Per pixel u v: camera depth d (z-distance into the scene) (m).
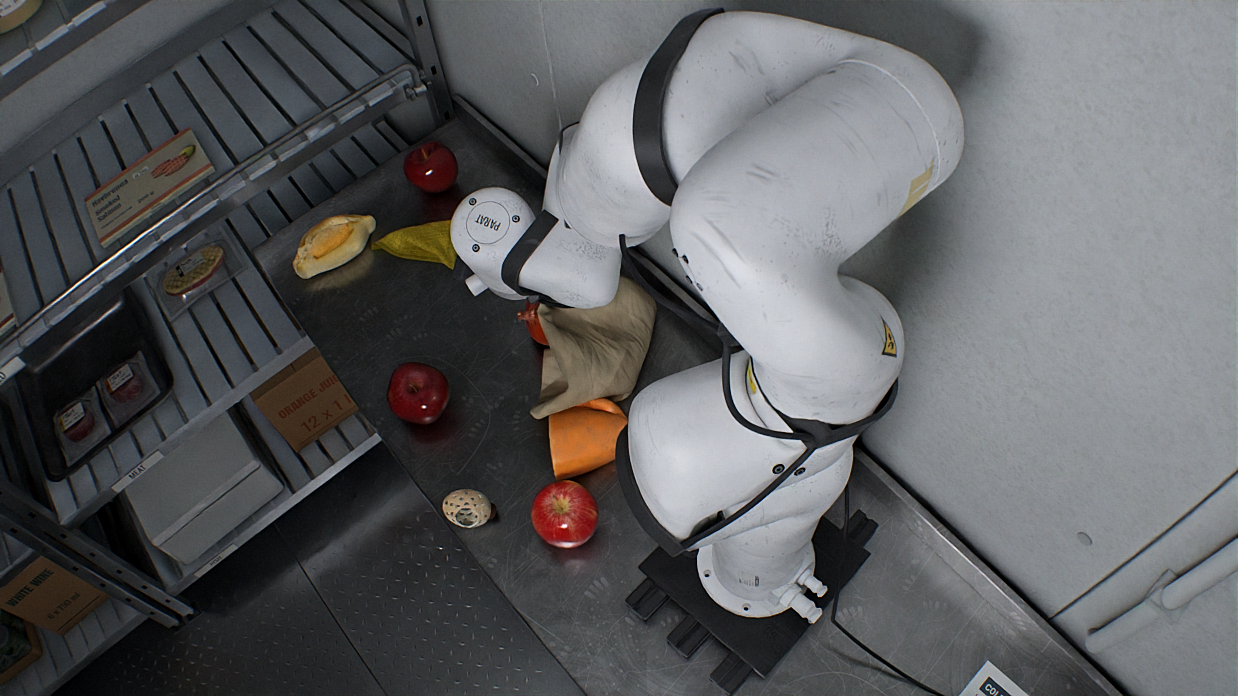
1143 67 0.409
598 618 0.904
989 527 0.844
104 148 1.249
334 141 1.248
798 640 0.879
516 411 1.045
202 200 1.155
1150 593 0.623
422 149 1.197
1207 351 0.484
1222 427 0.505
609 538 0.953
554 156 0.726
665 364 1.071
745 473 0.518
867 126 0.385
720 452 0.511
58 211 1.177
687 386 0.529
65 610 1.534
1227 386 0.483
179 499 1.576
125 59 1.291
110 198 1.161
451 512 0.963
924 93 0.394
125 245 1.067
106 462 1.356
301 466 1.784
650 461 0.523
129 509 1.738
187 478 1.601
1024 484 0.749
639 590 0.888
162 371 1.426
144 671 1.685
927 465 0.876
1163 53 0.393
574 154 0.512
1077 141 0.483
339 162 1.826
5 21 0.810
